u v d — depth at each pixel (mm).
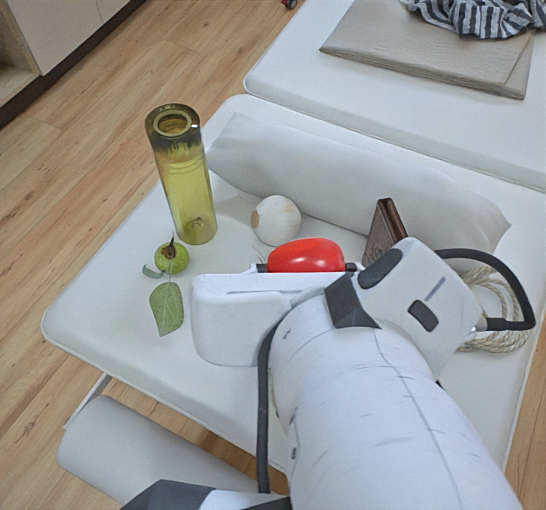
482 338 774
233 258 862
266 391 313
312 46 1168
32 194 1748
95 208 1714
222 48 2167
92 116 1952
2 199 1736
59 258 1608
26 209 1713
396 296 289
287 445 240
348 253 864
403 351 267
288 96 1095
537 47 1142
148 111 1966
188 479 803
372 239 733
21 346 1451
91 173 1798
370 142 1009
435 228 763
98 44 2178
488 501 179
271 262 458
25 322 1491
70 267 1589
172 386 749
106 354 779
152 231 895
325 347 266
